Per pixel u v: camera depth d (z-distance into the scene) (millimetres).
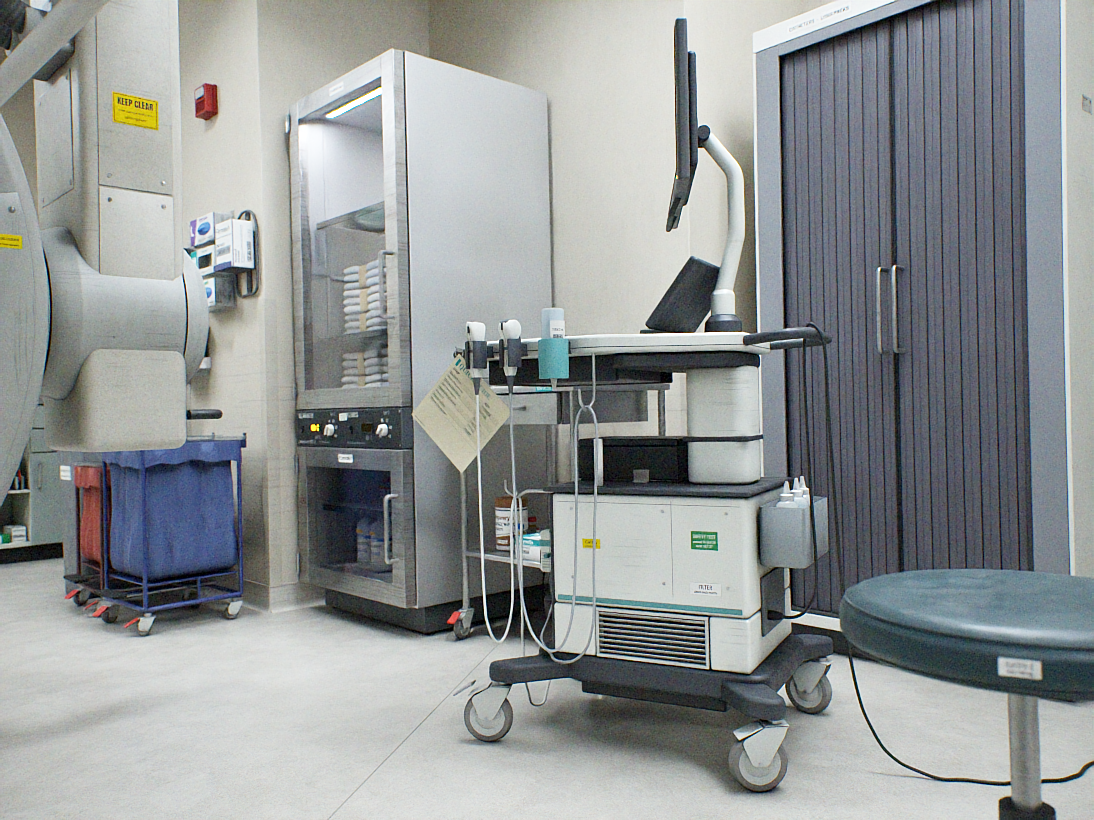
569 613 2129
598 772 1964
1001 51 2448
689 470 2133
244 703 2493
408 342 3112
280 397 3668
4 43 2332
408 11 4116
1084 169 2402
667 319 2120
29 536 5126
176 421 2409
